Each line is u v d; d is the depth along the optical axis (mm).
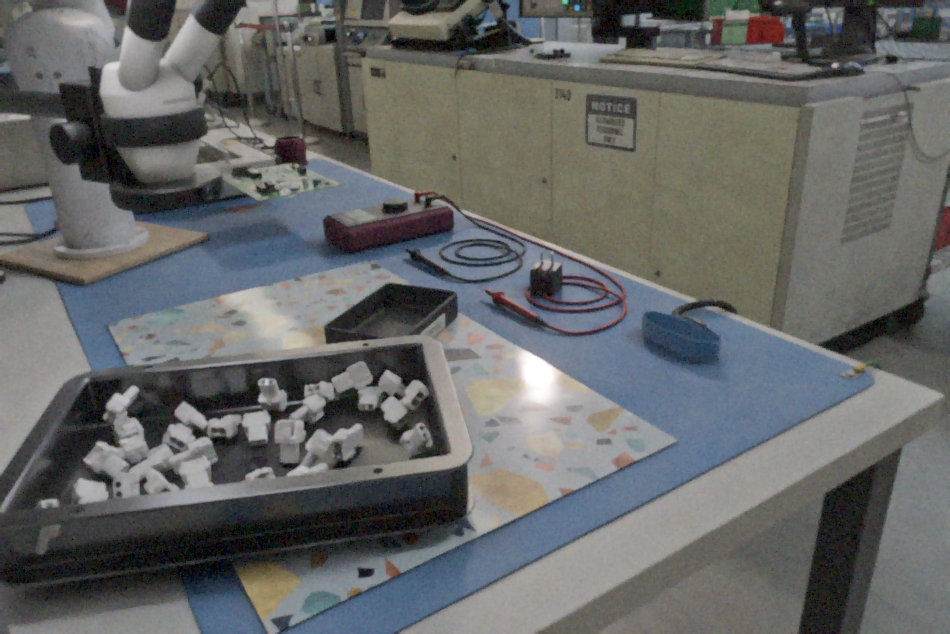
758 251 2240
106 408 566
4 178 1446
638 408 626
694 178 2374
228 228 1161
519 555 470
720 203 2313
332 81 6626
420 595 443
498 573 457
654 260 2616
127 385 594
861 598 703
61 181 991
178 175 656
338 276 940
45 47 915
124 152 637
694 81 2310
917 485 1937
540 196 3070
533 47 3139
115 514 431
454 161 3565
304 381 618
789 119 2045
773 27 3222
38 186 1491
